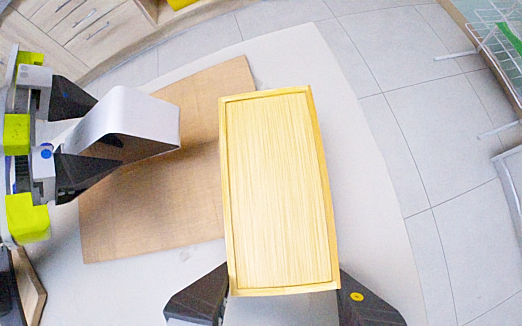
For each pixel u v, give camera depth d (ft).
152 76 4.248
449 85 2.961
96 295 0.753
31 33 2.668
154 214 0.764
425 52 3.185
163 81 0.931
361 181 0.665
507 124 2.523
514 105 2.544
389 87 3.178
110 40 3.720
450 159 2.721
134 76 4.393
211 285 0.380
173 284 0.704
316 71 0.787
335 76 0.767
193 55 4.139
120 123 0.396
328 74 0.774
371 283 0.585
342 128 0.717
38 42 2.911
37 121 5.170
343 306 0.382
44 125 4.977
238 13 4.221
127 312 0.709
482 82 2.825
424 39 3.246
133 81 4.356
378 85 3.227
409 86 3.111
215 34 4.175
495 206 2.379
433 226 2.579
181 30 4.363
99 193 0.845
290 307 0.616
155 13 3.916
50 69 0.399
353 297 0.359
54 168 0.342
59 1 2.461
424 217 2.639
